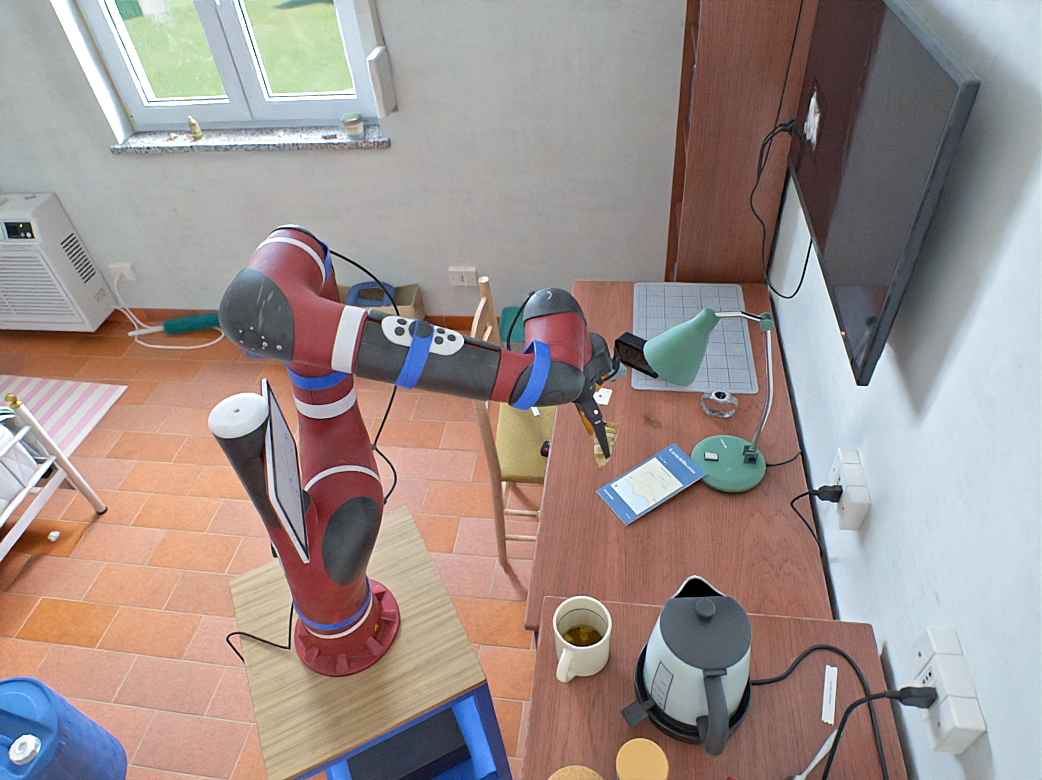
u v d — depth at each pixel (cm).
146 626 213.0
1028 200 68.3
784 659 98.4
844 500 112.4
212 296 317.6
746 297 188.7
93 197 287.5
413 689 125.1
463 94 235.4
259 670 129.9
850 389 121.6
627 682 97.8
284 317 85.1
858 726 91.0
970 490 77.7
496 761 153.5
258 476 97.0
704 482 142.7
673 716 90.0
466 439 260.7
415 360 87.9
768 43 153.4
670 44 214.9
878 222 91.4
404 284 296.8
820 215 120.2
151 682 199.4
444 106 239.3
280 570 146.0
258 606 140.0
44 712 157.0
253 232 288.8
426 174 258.7
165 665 203.0
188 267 307.3
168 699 195.3
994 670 70.7
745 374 166.1
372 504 112.8
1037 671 63.3
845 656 97.5
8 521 248.4
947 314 85.3
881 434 105.9
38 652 209.0
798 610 121.5
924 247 92.9
